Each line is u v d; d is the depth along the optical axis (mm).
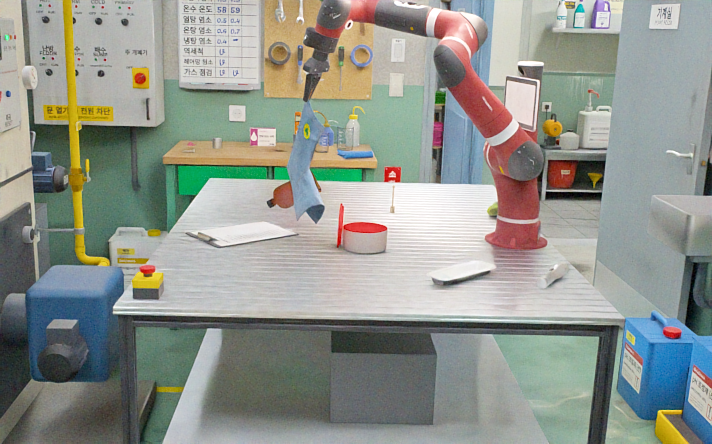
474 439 2620
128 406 2169
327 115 4357
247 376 3035
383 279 2375
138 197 4437
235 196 3415
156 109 4099
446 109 6667
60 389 3228
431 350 2677
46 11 3953
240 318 2102
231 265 2462
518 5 5481
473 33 2436
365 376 2661
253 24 4218
